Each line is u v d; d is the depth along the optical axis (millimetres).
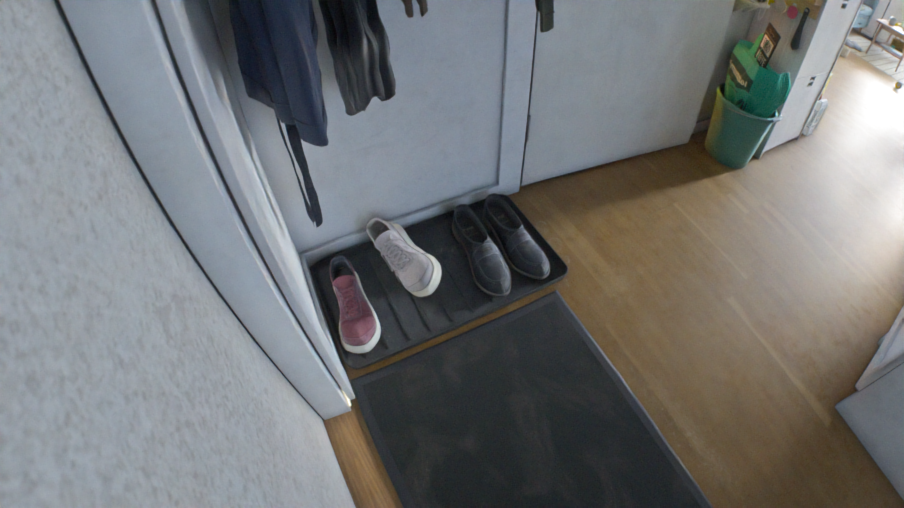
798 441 768
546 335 1025
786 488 698
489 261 1120
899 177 1500
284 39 415
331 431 870
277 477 417
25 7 161
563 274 1141
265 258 528
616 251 1201
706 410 864
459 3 837
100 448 155
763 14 1107
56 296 164
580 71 1114
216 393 360
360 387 943
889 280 1065
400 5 786
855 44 3057
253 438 405
